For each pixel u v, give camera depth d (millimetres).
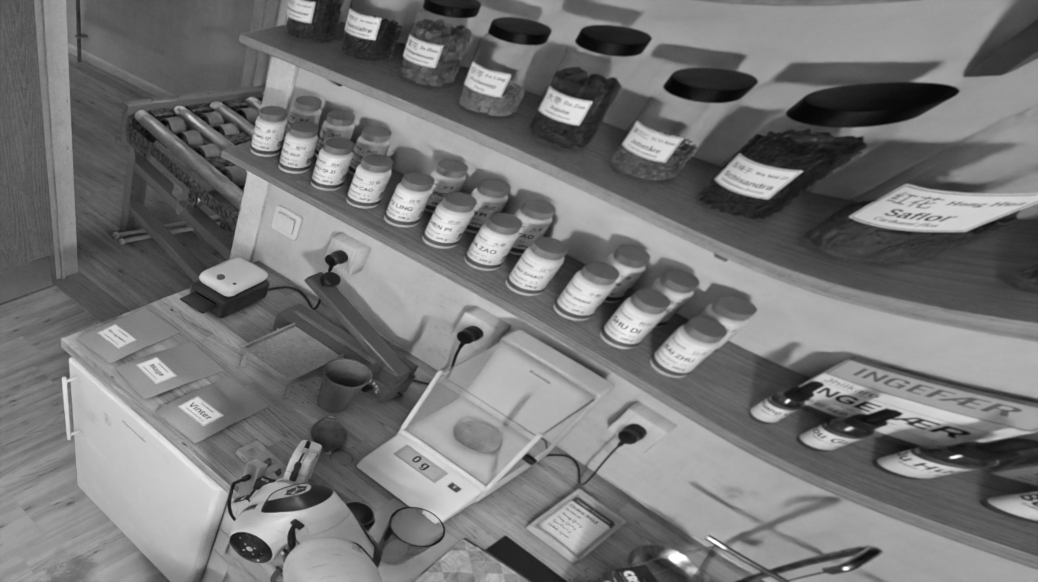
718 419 1031
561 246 1160
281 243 1930
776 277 867
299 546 934
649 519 1431
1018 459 991
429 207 1396
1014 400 972
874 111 808
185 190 2689
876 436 1009
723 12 955
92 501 2458
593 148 1062
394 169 1521
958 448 920
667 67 1020
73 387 1932
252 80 3921
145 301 3204
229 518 1691
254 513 1169
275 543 1117
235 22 3785
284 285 1960
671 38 1000
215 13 3858
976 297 809
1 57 2279
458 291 1563
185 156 2671
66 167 2834
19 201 2772
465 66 1268
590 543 1387
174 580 2161
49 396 2797
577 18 1074
